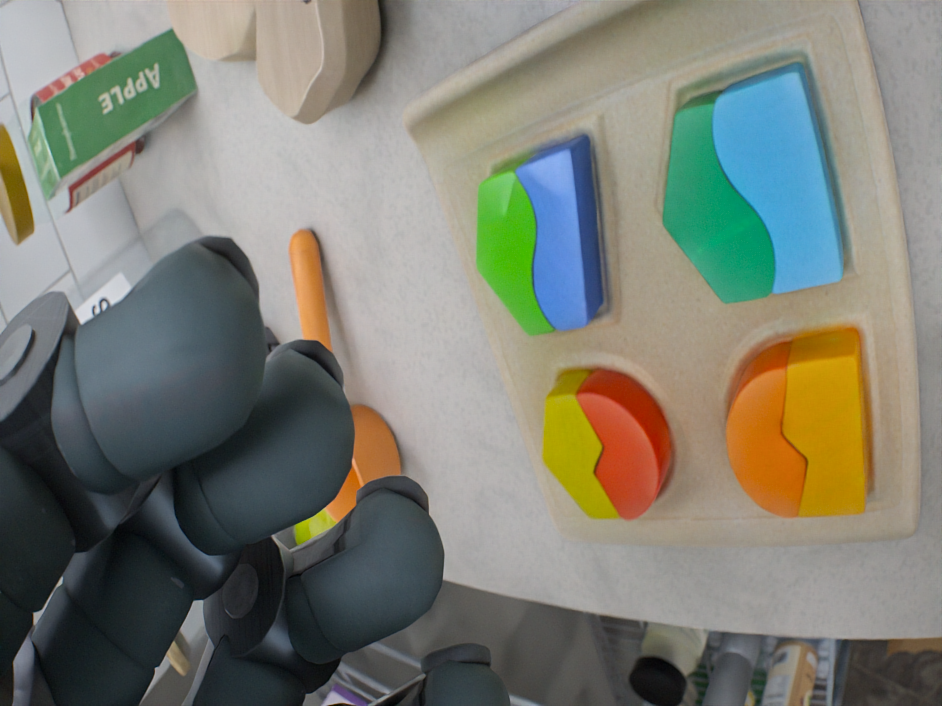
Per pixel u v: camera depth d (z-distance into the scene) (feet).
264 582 0.244
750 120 0.463
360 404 1.198
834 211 0.464
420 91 0.761
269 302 1.235
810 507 0.565
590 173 0.631
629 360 0.706
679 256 0.613
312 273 1.012
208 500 0.206
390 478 0.264
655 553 0.904
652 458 0.679
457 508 1.168
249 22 0.716
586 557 1.009
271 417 0.206
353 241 0.980
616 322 0.694
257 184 1.069
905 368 0.484
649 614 0.984
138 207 1.469
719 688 0.903
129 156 1.198
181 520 0.207
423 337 0.987
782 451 0.566
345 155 0.897
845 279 0.499
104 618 0.183
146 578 0.197
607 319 0.696
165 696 1.488
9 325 0.164
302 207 1.019
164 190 1.321
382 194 0.890
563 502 0.875
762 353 0.583
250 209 1.121
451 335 0.946
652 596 0.957
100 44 1.230
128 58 0.917
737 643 0.954
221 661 0.229
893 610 0.664
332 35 0.662
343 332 1.117
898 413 0.506
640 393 0.698
